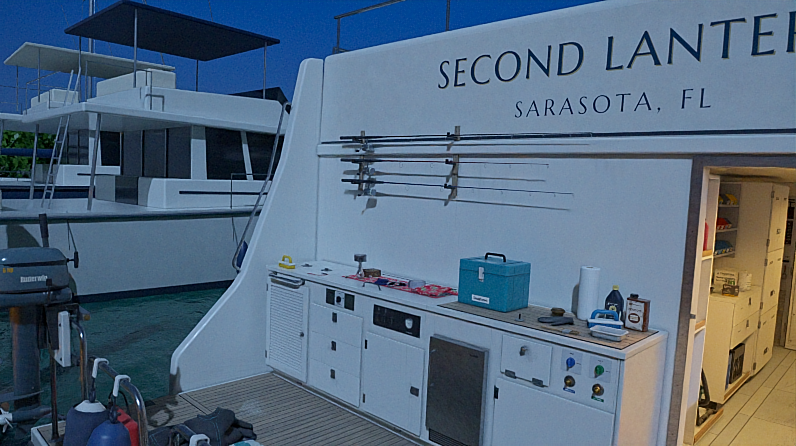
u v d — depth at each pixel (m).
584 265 3.079
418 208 3.944
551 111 3.197
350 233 4.472
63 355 2.753
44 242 2.909
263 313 4.468
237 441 2.689
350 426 3.566
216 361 4.201
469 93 3.612
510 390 2.778
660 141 2.740
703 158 2.619
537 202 3.275
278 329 4.237
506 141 3.379
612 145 2.915
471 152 3.567
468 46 3.619
